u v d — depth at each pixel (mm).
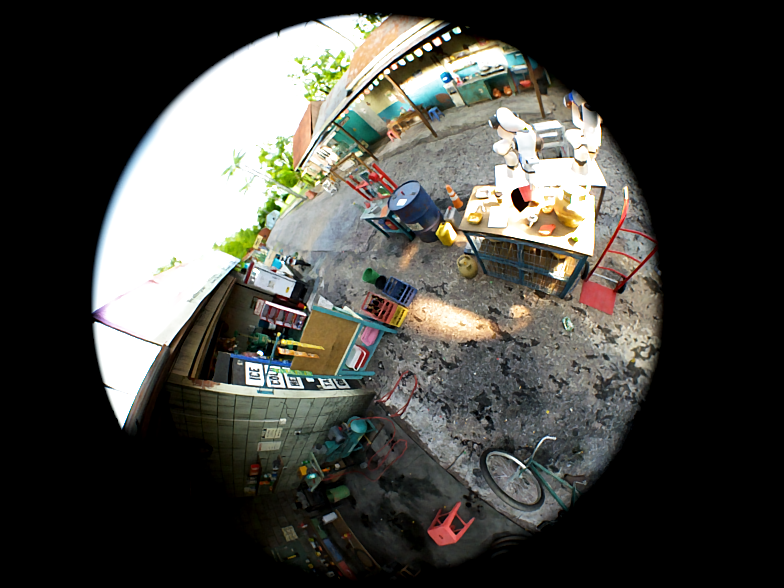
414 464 1680
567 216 601
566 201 559
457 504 1052
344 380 2602
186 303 1150
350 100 3045
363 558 996
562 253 734
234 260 3888
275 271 4630
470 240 1358
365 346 2667
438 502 1228
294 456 1912
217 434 1092
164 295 961
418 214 2154
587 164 513
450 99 3218
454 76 2187
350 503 1949
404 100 3924
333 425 2186
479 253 1565
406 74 2777
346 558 1001
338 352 2022
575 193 465
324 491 2446
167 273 1261
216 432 1081
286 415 1611
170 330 763
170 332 751
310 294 5473
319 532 1250
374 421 2355
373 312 2409
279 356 5714
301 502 1828
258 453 1487
